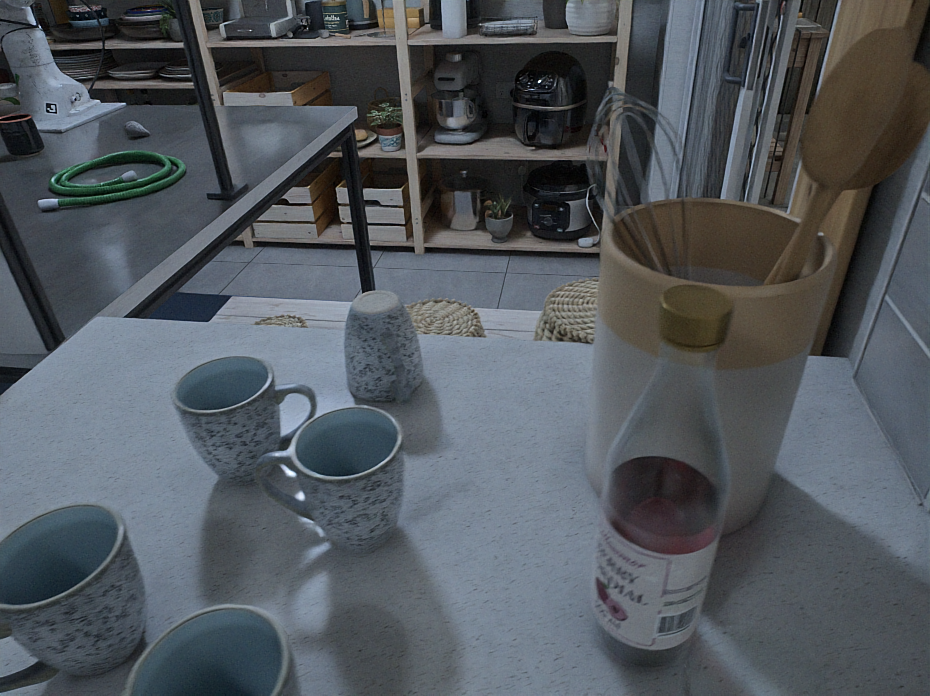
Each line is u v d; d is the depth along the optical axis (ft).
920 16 1.886
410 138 9.054
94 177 4.733
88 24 9.127
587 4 7.867
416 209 9.619
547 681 1.441
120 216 4.070
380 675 1.467
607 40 8.008
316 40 8.612
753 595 1.602
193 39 3.807
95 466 2.073
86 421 2.265
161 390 2.402
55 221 4.039
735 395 1.468
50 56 6.014
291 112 6.142
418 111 10.519
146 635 1.571
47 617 1.282
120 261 3.517
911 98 1.311
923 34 2.007
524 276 9.280
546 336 2.918
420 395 2.320
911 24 1.900
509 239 9.920
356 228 6.798
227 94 9.156
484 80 10.101
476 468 2.004
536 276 9.267
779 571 1.656
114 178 4.698
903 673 1.427
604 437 1.740
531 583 1.653
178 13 3.727
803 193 2.679
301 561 1.736
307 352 2.578
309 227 10.110
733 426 1.518
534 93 8.722
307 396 1.897
